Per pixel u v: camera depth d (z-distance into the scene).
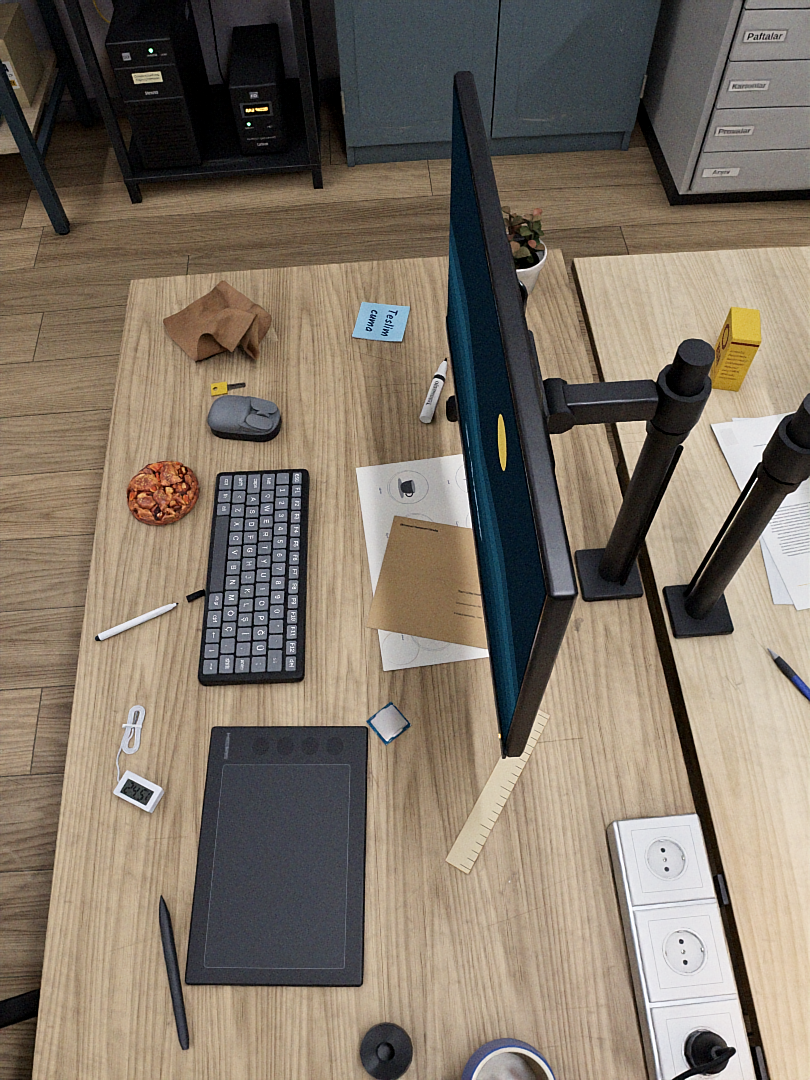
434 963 0.835
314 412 1.195
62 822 0.915
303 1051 0.798
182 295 1.323
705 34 2.132
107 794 0.930
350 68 2.343
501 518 0.658
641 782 0.921
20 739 1.728
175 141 2.444
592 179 2.585
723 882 0.847
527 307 1.289
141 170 2.527
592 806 0.910
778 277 1.339
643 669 0.988
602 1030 0.800
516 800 0.915
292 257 2.437
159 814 0.917
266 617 1.016
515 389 0.560
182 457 1.162
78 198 2.610
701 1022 0.764
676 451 0.797
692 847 0.844
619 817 0.903
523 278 1.248
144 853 0.897
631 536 0.939
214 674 0.983
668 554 1.087
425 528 1.090
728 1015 0.766
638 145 2.668
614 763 0.933
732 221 2.473
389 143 2.559
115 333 2.305
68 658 1.818
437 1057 0.793
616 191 2.553
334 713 0.971
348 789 0.919
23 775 1.690
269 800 0.915
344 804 0.910
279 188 2.600
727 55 2.069
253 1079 0.787
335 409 1.197
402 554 1.072
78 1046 0.803
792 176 2.374
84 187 2.638
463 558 1.067
